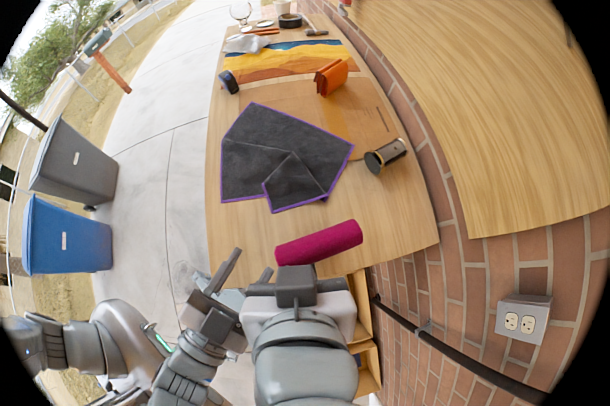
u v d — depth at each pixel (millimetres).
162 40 2344
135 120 1613
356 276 1003
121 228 1249
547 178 74
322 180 396
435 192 376
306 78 488
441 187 351
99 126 1711
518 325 78
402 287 575
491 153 178
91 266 840
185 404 85
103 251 1044
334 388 53
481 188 214
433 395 234
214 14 2475
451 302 304
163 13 3488
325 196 373
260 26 613
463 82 189
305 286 123
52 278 950
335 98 457
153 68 1952
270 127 432
